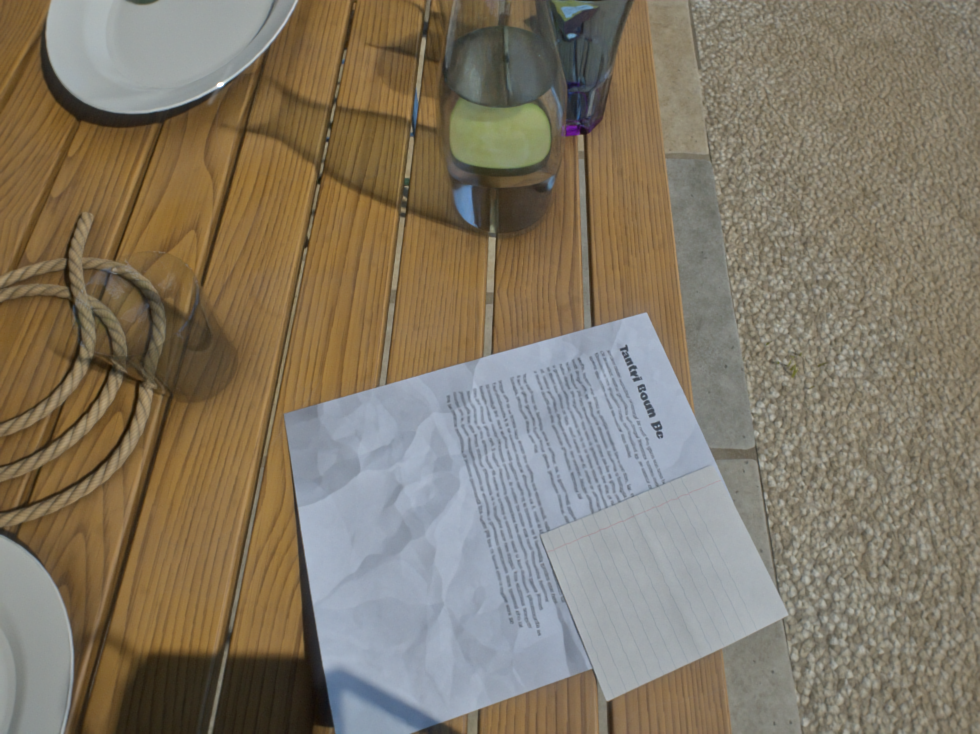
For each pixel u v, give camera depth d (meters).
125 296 0.495
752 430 1.209
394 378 0.465
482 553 0.409
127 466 0.435
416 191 0.542
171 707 0.371
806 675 1.024
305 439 0.443
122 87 0.568
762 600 0.401
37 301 0.493
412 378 0.464
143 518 0.419
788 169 1.496
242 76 0.604
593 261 0.511
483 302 0.494
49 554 0.409
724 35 1.706
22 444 0.442
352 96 0.592
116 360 0.461
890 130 1.551
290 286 0.501
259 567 0.406
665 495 0.426
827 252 1.391
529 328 0.483
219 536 0.414
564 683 0.377
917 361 1.273
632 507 0.421
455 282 0.502
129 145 0.565
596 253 0.514
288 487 0.429
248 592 0.399
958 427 1.212
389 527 0.416
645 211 0.533
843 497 1.152
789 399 1.237
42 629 0.372
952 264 1.377
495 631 0.388
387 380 0.464
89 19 0.615
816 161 1.507
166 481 0.430
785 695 1.011
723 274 1.365
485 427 0.447
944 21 1.730
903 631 1.053
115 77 0.584
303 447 0.441
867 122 1.563
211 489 0.428
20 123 0.577
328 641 0.376
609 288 0.499
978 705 1.006
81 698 0.377
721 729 0.366
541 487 0.428
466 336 0.480
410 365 0.469
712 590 0.399
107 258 0.513
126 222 0.537
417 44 0.625
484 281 0.503
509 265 0.509
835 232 1.415
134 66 0.603
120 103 0.550
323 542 0.411
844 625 1.057
